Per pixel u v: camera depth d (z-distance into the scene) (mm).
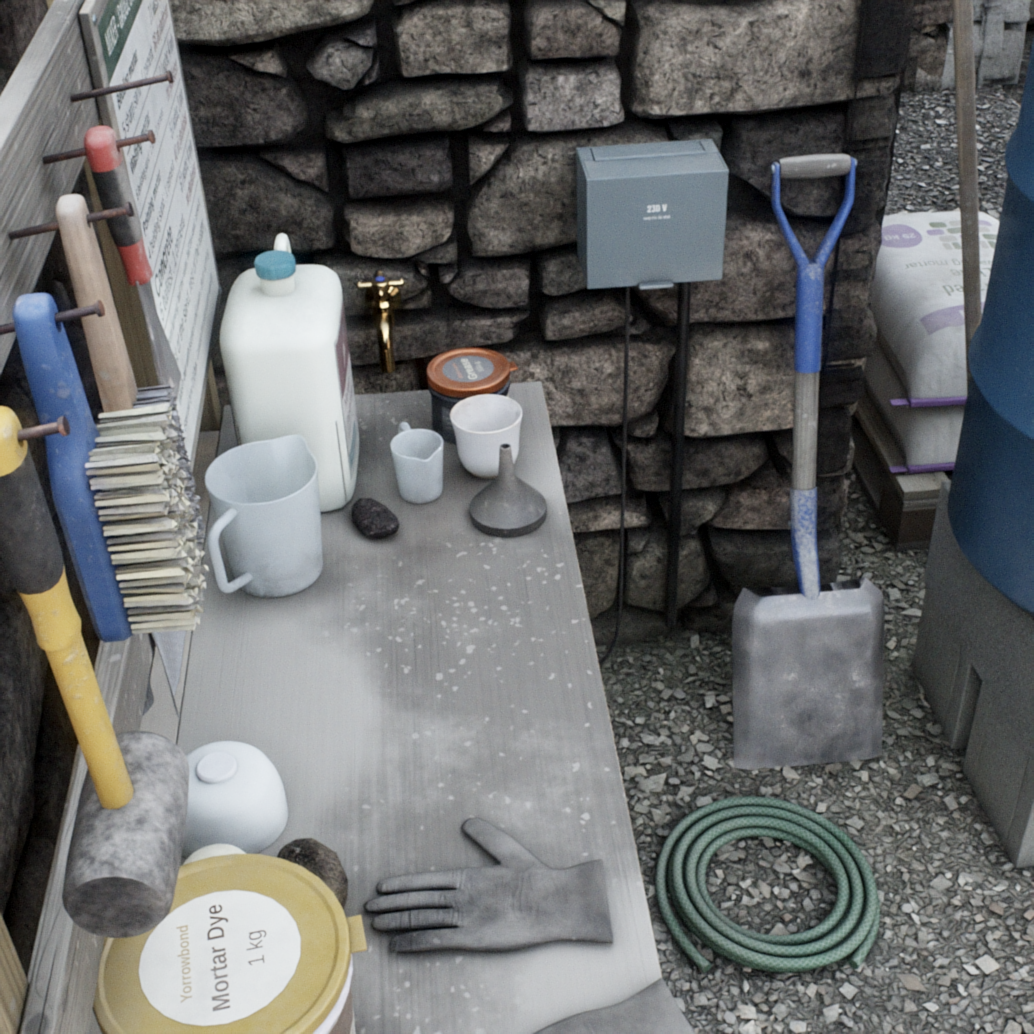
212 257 1678
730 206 2229
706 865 2233
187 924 1004
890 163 2197
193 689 1443
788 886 2214
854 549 2880
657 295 2246
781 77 2035
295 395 1575
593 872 1221
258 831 1263
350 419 1681
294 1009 946
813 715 2368
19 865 1418
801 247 2135
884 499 2906
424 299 2224
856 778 2385
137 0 1330
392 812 1303
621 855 1254
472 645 1482
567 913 1188
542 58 2007
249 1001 952
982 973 2074
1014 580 2011
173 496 848
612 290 2274
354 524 1644
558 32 1973
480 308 2277
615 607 2682
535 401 1861
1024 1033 1994
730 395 2372
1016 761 2172
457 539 1629
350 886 1237
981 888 2195
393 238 2144
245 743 1379
